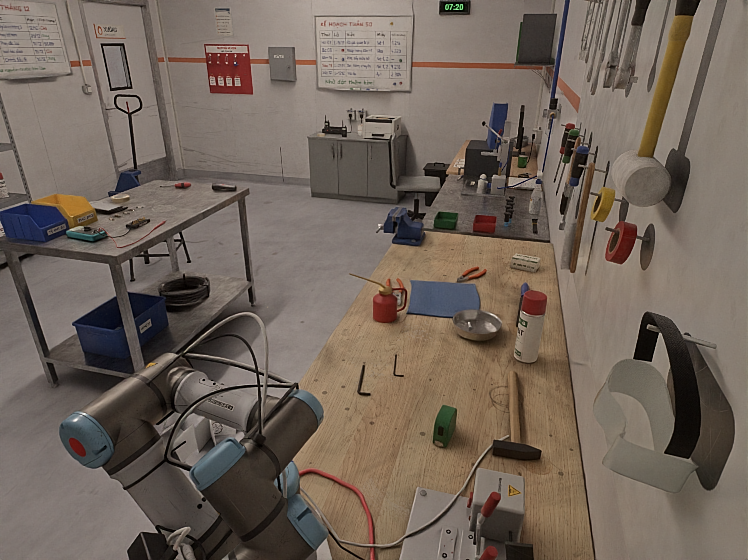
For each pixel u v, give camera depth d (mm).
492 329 1550
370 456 1086
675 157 657
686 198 597
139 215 2696
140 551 509
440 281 1887
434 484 1019
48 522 1962
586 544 899
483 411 1222
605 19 1412
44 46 4667
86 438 596
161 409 681
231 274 4061
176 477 656
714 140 536
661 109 614
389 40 5495
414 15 5343
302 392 666
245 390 2713
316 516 570
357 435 1144
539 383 1325
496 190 3062
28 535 1910
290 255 4432
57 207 2453
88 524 1955
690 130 613
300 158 6372
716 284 487
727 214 482
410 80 5607
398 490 1004
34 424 2460
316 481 1023
